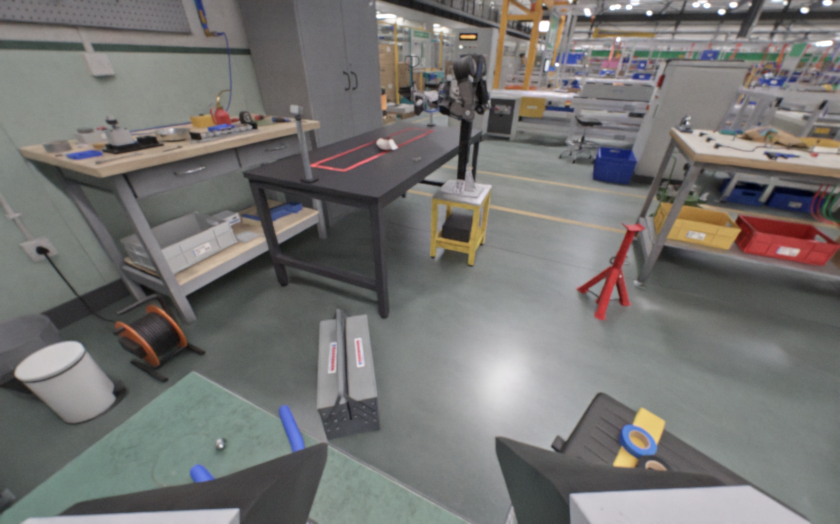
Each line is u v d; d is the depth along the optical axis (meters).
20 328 1.350
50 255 1.526
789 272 2.276
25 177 1.421
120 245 1.793
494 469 1.135
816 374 1.523
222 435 0.417
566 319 1.804
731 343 1.680
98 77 1.549
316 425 1.253
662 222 2.192
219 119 1.778
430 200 3.249
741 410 1.354
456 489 1.080
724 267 2.311
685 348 1.642
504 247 2.476
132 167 1.264
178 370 1.452
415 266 2.220
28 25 1.327
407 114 7.471
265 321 1.730
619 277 1.811
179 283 1.596
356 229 2.668
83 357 1.192
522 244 2.523
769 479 1.130
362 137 2.341
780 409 1.363
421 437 1.224
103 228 1.621
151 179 1.378
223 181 2.231
